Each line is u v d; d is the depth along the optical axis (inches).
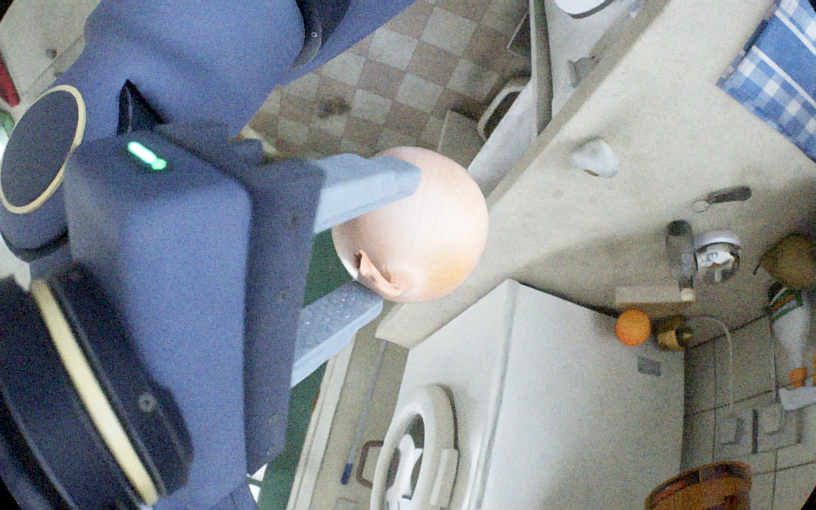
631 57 11.47
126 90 6.03
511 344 22.60
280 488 54.28
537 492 18.90
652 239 19.19
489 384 21.44
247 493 6.52
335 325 6.68
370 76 56.55
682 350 23.98
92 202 2.25
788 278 14.55
